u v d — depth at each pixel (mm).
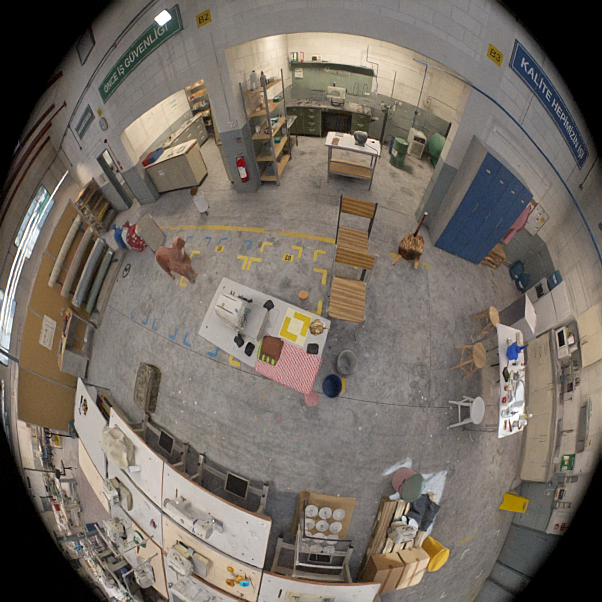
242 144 2403
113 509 697
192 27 632
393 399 1993
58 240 1168
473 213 1842
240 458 1809
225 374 2164
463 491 1369
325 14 722
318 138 4022
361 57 2336
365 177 3012
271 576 757
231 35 911
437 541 1054
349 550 1239
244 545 890
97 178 2474
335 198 3121
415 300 2413
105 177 2555
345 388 2076
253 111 2231
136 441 1153
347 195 3149
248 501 1608
